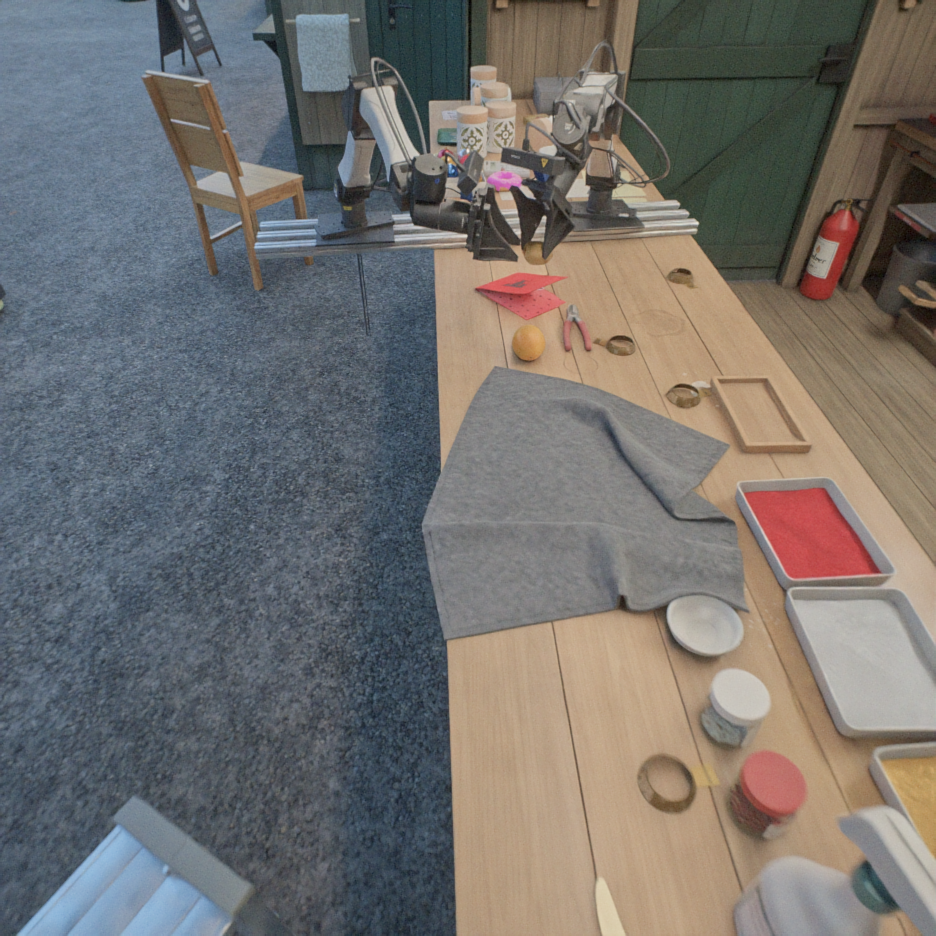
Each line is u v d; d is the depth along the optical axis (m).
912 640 0.816
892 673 0.784
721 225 3.268
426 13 3.891
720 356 1.316
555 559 0.924
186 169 3.223
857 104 2.865
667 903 0.621
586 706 0.768
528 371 1.281
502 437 1.125
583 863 0.646
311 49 3.850
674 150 3.021
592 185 1.709
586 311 1.453
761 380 1.233
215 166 3.135
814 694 0.777
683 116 2.927
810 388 2.768
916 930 0.604
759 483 1.005
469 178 1.123
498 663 0.809
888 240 3.363
